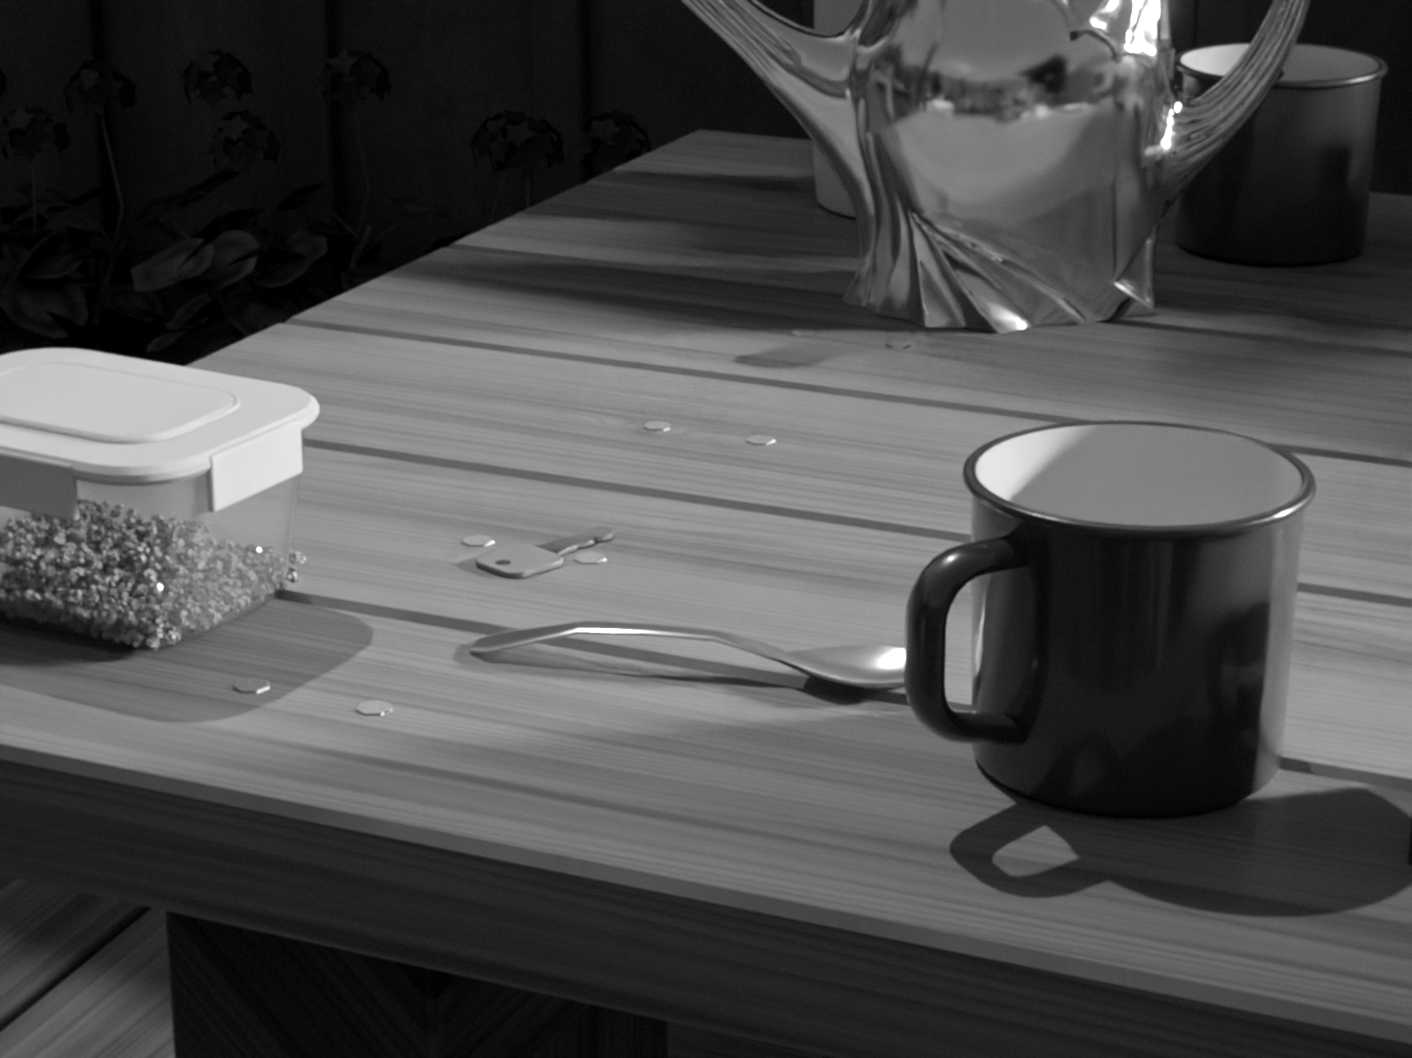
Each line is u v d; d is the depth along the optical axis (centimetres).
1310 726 84.6
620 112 250.4
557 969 77.8
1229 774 79.0
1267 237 130.7
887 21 120.3
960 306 122.2
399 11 269.6
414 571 96.4
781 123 257.5
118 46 283.1
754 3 122.2
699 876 75.9
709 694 86.9
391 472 105.6
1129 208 121.3
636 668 88.7
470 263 132.3
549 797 80.3
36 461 87.7
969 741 78.3
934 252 121.8
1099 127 119.0
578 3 260.1
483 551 98.1
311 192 264.7
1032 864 76.4
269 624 92.1
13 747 83.6
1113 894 74.9
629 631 88.4
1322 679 87.7
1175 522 84.4
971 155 118.9
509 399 113.6
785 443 108.5
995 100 118.0
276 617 92.7
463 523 100.6
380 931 79.8
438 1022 86.7
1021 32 117.8
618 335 121.6
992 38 117.9
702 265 131.9
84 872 83.5
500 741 83.8
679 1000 76.5
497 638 90.0
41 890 145.4
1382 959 71.6
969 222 120.3
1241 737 78.8
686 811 79.5
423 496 103.2
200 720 85.2
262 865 80.8
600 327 122.7
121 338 293.2
